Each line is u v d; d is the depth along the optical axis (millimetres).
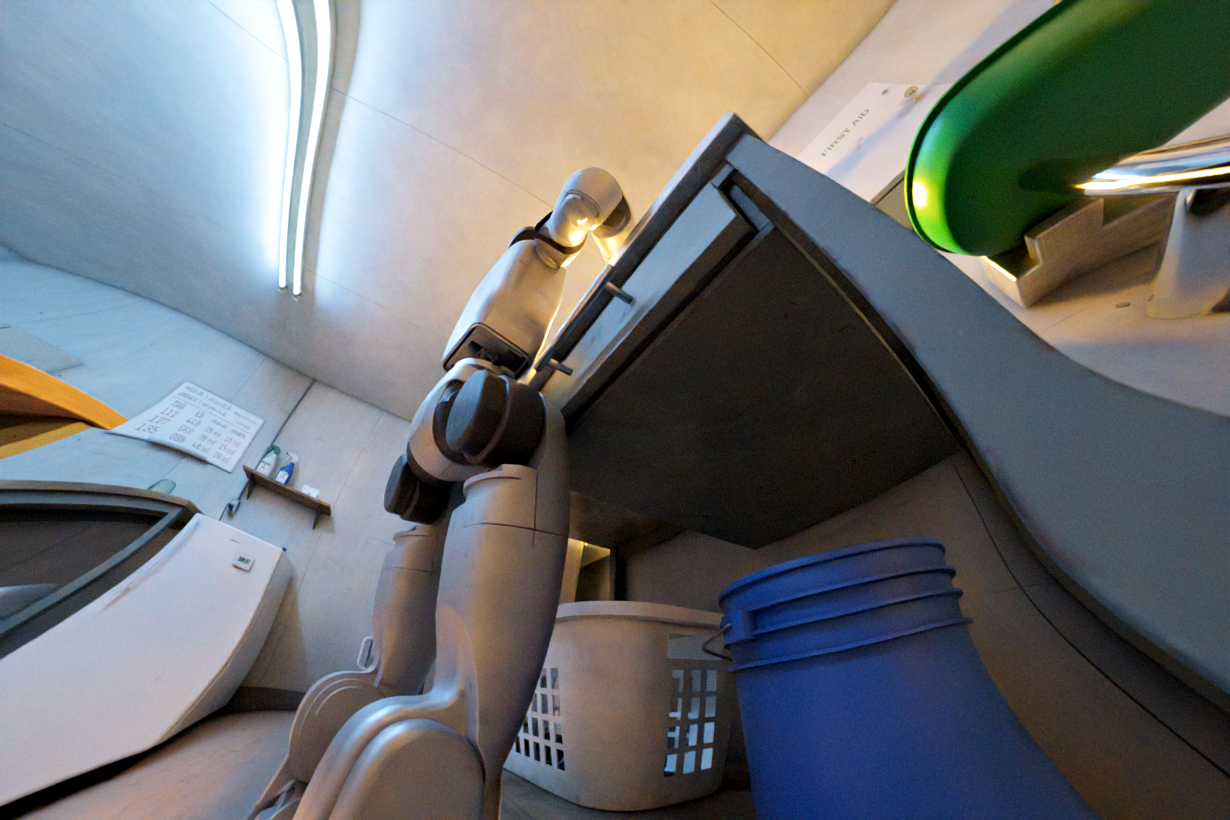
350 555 2265
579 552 1147
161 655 1105
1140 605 52
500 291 528
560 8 1132
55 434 619
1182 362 321
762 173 261
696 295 310
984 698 172
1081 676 293
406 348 2527
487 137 1541
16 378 548
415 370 2689
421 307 2267
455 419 350
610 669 385
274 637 1643
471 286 2156
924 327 112
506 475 306
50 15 1196
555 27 1191
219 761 976
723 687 434
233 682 1332
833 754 175
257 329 2368
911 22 915
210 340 2275
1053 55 275
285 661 1608
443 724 173
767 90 1346
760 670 253
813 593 244
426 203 1770
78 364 1749
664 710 372
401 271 2070
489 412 322
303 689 1583
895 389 360
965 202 367
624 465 477
